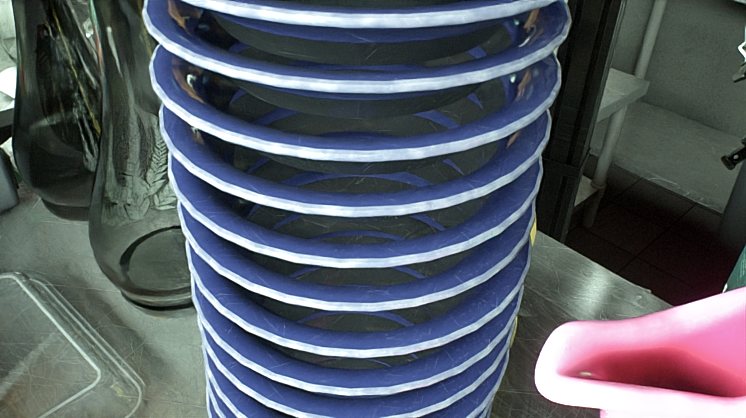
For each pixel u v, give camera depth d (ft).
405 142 0.605
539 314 1.631
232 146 0.853
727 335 0.610
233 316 0.765
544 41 0.646
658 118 7.230
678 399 0.524
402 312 1.228
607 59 2.499
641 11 7.329
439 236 0.698
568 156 2.814
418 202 0.632
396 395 0.853
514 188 0.777
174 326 1.565
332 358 1.345
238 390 0.913
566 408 1.401
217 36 0.791
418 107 0.663
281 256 0.666
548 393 0.538
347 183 1.095
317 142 0.600
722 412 0.527
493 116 0.655
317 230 1.117
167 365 1.468
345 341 0.739
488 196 0.844
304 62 0.982
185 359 1.484
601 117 5.364
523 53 0.619
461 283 0.727
